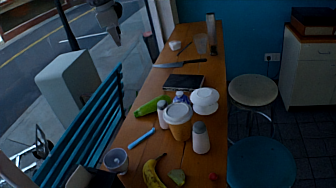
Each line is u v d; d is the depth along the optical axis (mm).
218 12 1832
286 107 1786
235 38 1944
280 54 1899
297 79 1531
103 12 557
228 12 1805
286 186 659
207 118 714
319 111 1653
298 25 1402
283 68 1864
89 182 421
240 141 911
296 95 1625
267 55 1937
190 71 1014
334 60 1322
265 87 1183
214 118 706
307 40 1303
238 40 1947
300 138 1485
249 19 1786
